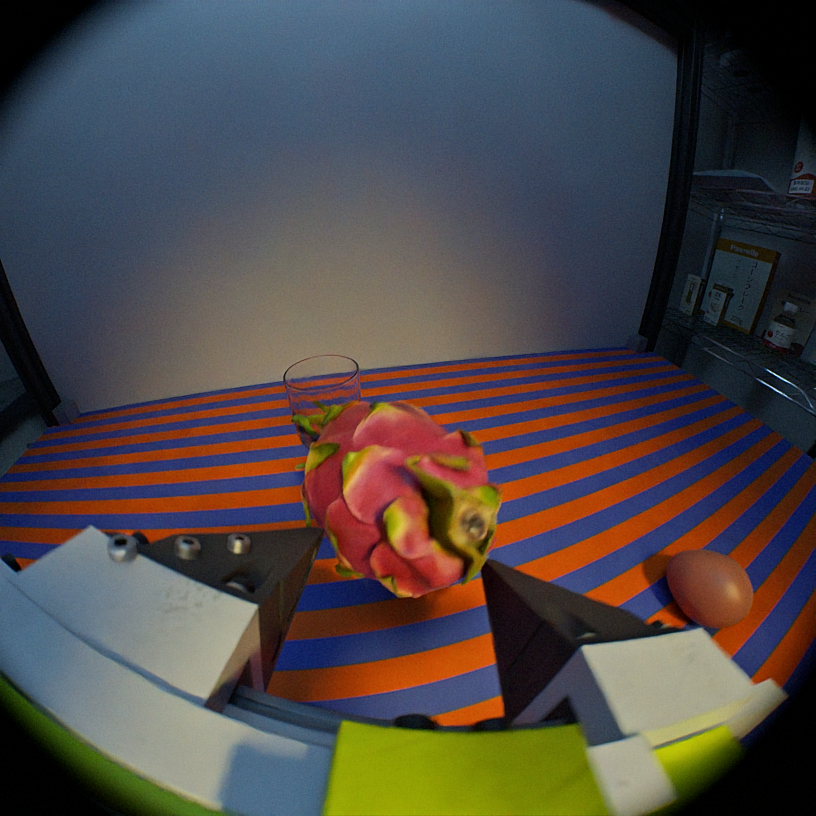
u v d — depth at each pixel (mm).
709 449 313
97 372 416
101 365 412
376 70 282
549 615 60
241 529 262
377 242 426
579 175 405
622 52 270
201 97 253
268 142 314
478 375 512
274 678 152
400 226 419
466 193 405
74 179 250
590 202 434
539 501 283
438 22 246
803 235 374
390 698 145
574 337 589
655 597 175
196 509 278
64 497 265
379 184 379
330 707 139
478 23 249
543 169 395
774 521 193
